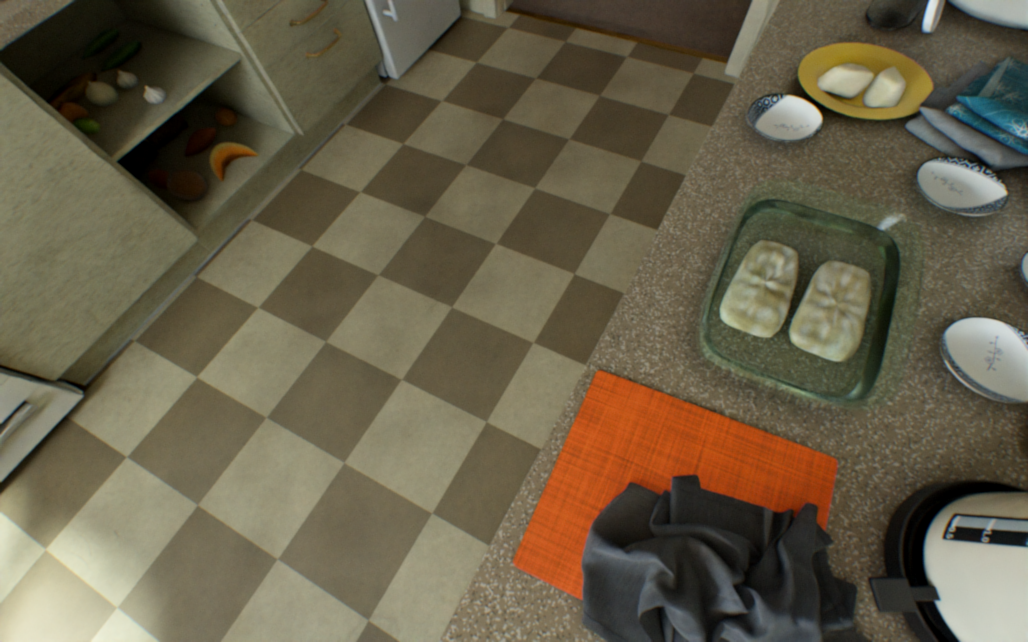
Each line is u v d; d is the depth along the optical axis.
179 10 1.445
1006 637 0.330
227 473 1.393
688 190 0.632
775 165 0.642
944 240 0.572
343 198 1.852
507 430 1.397
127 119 1.373
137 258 1.458
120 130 1.353
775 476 0.462
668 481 0.466
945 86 0.689
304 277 1.693
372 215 1.803
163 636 1.213
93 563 1.304
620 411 0.501
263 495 1.357
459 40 2.267
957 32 0.742
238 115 1.873
